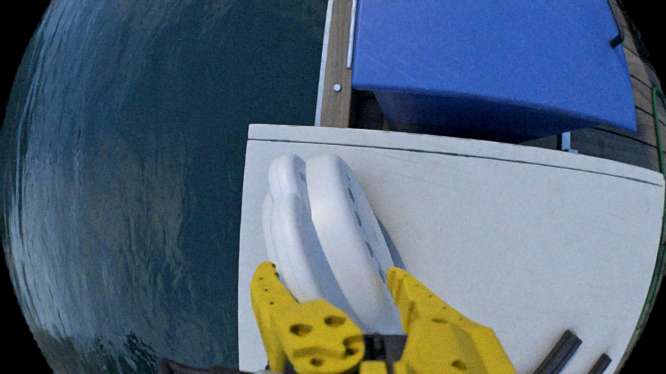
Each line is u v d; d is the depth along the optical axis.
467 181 0.262
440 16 0.377
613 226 0.232
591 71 0.335
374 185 0.277
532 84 0.356
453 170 0.264
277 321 0.083
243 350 0.302
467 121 0.589
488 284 0.258
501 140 0.782
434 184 0.267
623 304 0.224
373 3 0.393
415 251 0.271
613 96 0.327
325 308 0.091
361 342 0.079
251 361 0.300
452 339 0.077
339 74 0.960
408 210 0.272
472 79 0.371
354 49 0.401
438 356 0.070
